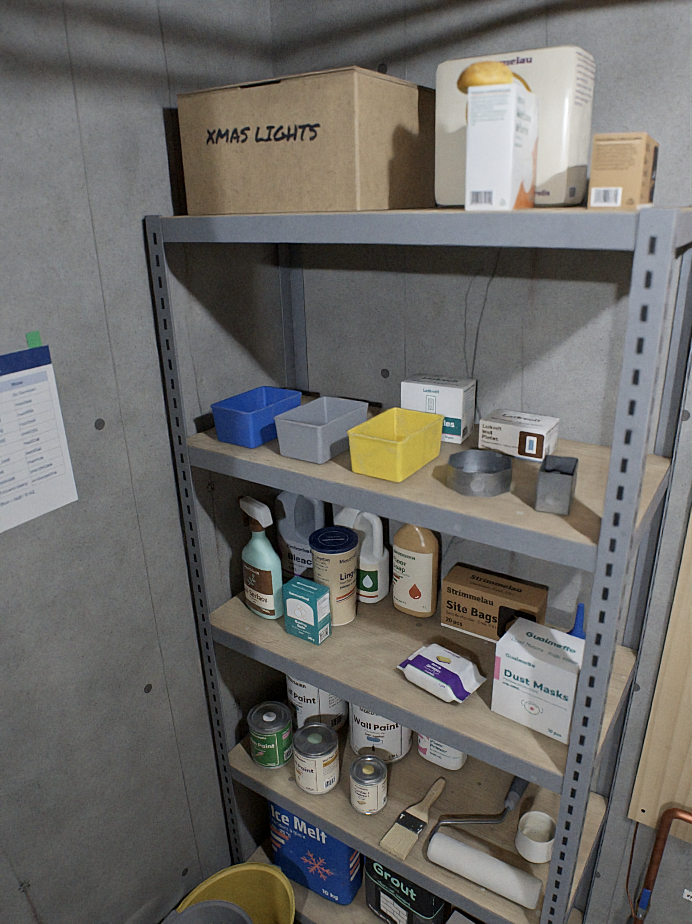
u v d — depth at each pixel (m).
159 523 1.339
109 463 1.207
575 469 0.958
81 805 1.296
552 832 1.360
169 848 1.553
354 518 1.451
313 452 1.165
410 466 1.103
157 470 1.308
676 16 0.946
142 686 1.382
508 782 1.531
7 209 0.959
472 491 1.028
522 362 1.267
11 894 1.185
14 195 0.963
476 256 1.249
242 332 1.438
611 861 1.541
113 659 1.301
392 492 1.054
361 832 1.418
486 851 1.364
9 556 1.070
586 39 1.023
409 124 1.069
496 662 1.134
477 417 1.360
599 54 1.021
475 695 1.215
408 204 1.114
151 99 1.128
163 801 1.505
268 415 1.266
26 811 1.185
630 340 0.764
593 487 1.049
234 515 1.531
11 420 1.028
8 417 1.023
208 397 1.389
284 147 1.016
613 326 1.150
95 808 1.329
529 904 1.220
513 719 1.150
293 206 1.043
